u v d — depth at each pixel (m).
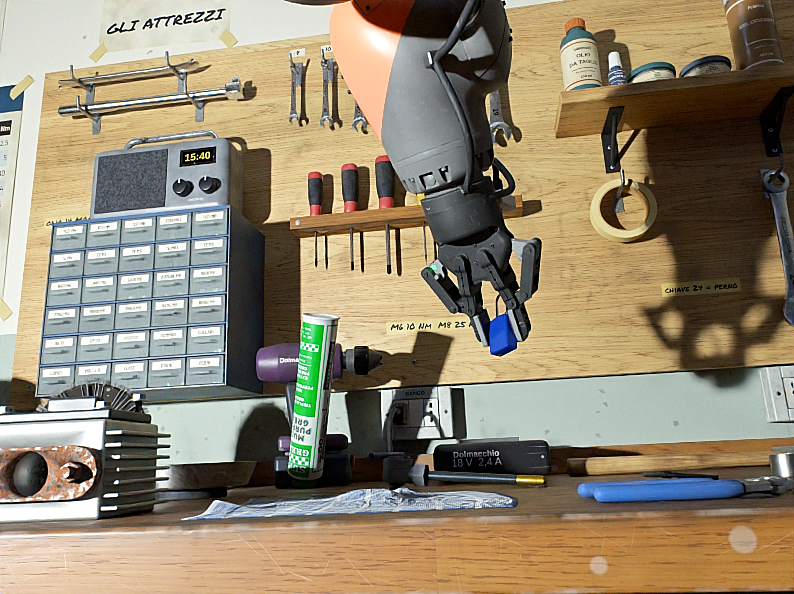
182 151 1.103
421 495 0.564
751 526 0.336
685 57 1.121
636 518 0.345
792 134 1.059
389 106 0.582
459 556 0.354
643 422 1.013
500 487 0.665
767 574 0.329
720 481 0.398
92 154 1.264
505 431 1.042
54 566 0.388
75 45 1.375
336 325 0.860
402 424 1.023
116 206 1.095
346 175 1.123
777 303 0.998
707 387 1.011
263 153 1.205
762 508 0.338
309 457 0.859
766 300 1.001
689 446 0.976
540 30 1.178
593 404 1.031
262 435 1.103
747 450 0.962
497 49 0.553
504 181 1.117
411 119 0.580
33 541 0.394
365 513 0.410
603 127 1.082
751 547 0.333
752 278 1.013
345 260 1.127
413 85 0.563
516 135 1.134
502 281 0.638
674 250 1.042
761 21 1.005
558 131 1.094
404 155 0.602
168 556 0.379
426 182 0.608
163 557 0.379
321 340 0.846
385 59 0.561
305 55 1.244
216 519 0.415
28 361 1.175
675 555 0.338
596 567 0.342
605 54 1.146
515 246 0.630
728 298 1.011
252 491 0.847
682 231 1.048
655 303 1.026
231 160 1.104
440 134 0.582
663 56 1.128
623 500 0.396
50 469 0.459
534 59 1.165
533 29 1.181
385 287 1.103
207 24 1.330
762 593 0.368
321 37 1.248
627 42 1.145
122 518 0.461
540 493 0.536
